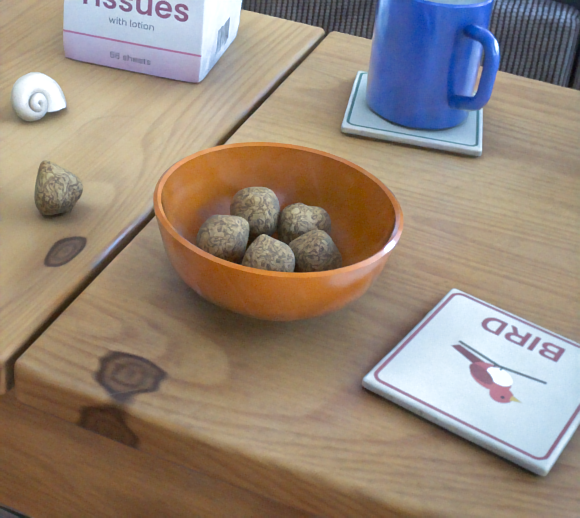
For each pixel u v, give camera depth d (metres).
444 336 0.520
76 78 0.776
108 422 0.478
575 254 0.611
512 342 0.519
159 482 0.528
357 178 0.574
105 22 0.781
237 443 0.454
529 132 0.755
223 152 0.584
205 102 0.757
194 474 0.514
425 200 0.656
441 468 0.446
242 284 0.486
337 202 0.584
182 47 0.771
